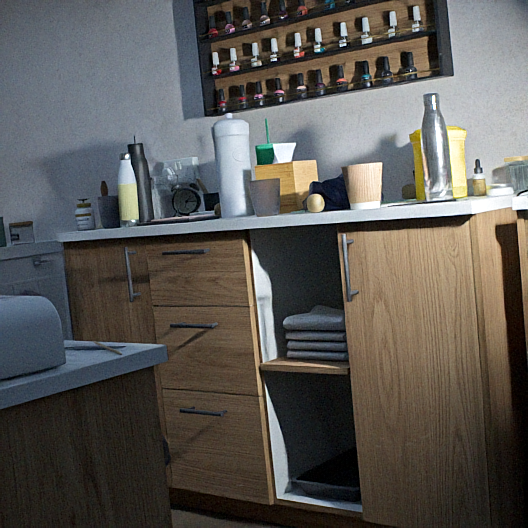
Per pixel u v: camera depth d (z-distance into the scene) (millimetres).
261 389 2603
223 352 2656
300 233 2741
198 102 3233
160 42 3310
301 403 2729
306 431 2746
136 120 3440
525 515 2291
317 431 2789
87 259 2981
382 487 2368
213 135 2744
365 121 2815
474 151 2602
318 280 2807
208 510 2872
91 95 3579
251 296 2577
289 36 2944
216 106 3172
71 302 3062
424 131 2229
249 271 2573
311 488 2602
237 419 2657
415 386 2265
